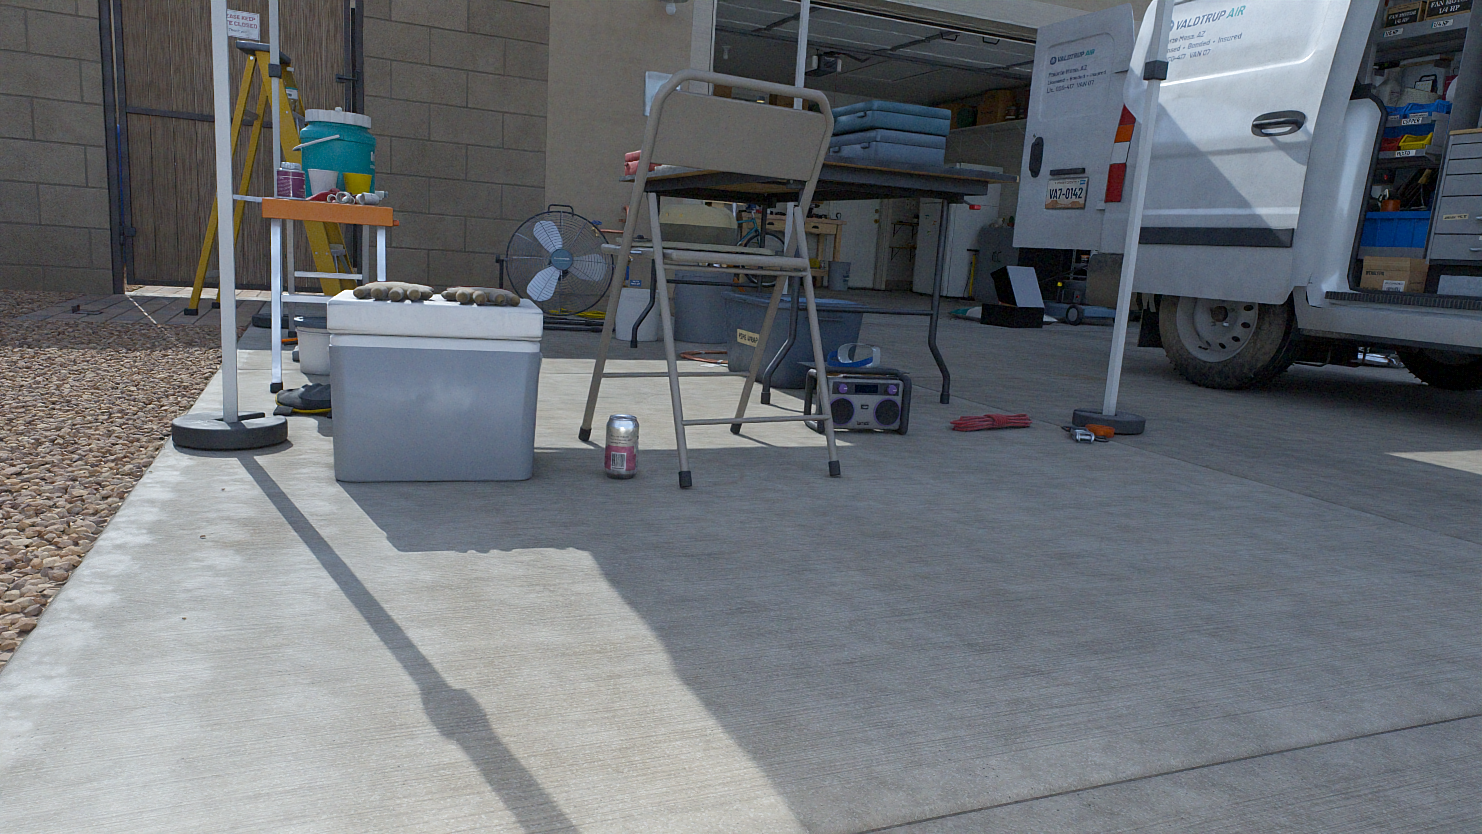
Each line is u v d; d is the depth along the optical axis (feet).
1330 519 6.586
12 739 2.847
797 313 9.764
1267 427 10.538
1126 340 22.553
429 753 2.900
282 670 3.368
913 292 44.935
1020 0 22.477
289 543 4.669
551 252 16.023
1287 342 12.994
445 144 18.251
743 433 8.176
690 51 19.730
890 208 45.127
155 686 3.203
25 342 10.515
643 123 19.622
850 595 4.472
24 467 5.664
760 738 3.116
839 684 3.543
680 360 12.944
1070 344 20.247
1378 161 12.956
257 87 17.054
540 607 4.077
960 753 3.111
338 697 3.203
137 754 2.805
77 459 5.923
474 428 5.951
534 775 2.819
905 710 3.377
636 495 5.961
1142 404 11.706
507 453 6.042
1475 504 7.380
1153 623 4.391
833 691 3.484
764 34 27.607
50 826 2.466
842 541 5.301
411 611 3.947
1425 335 11.206
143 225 16.776
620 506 5.692
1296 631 4.423
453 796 2.691
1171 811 2.869
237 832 2.481
